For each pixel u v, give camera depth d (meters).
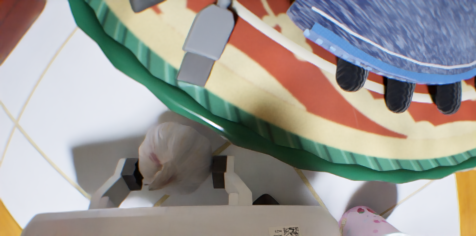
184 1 0.064
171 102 0.083
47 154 0.125
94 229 0.103
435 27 0.065
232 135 0.099
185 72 0.075
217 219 0.121
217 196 0.193
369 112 0.115
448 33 0.067
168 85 0.080
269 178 0.195
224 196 0.195
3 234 0.139
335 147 0.119
